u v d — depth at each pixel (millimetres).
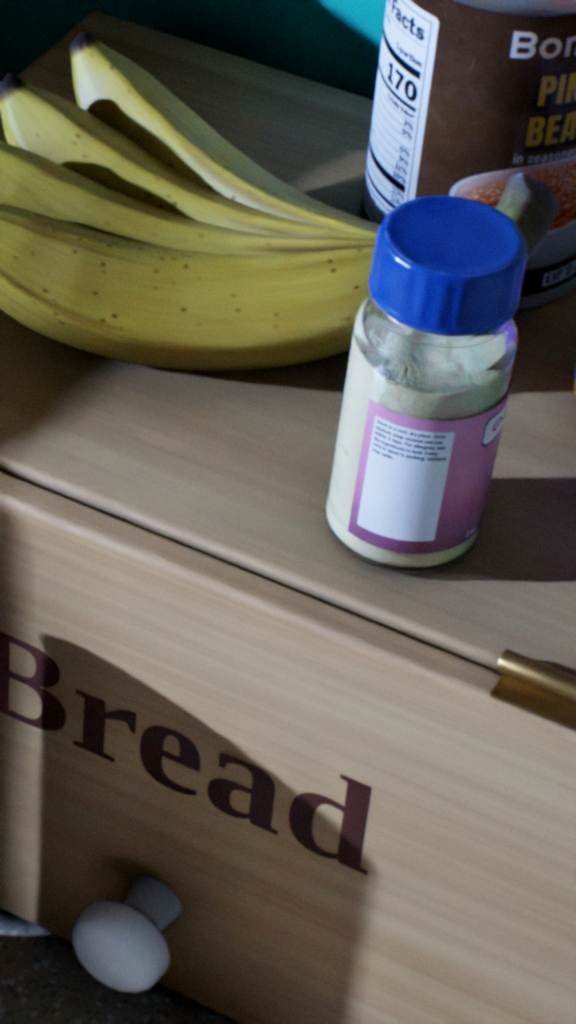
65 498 756
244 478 762
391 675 712
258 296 775
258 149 892
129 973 802
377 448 704
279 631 725
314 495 757
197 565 735
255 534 744
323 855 769
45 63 931
